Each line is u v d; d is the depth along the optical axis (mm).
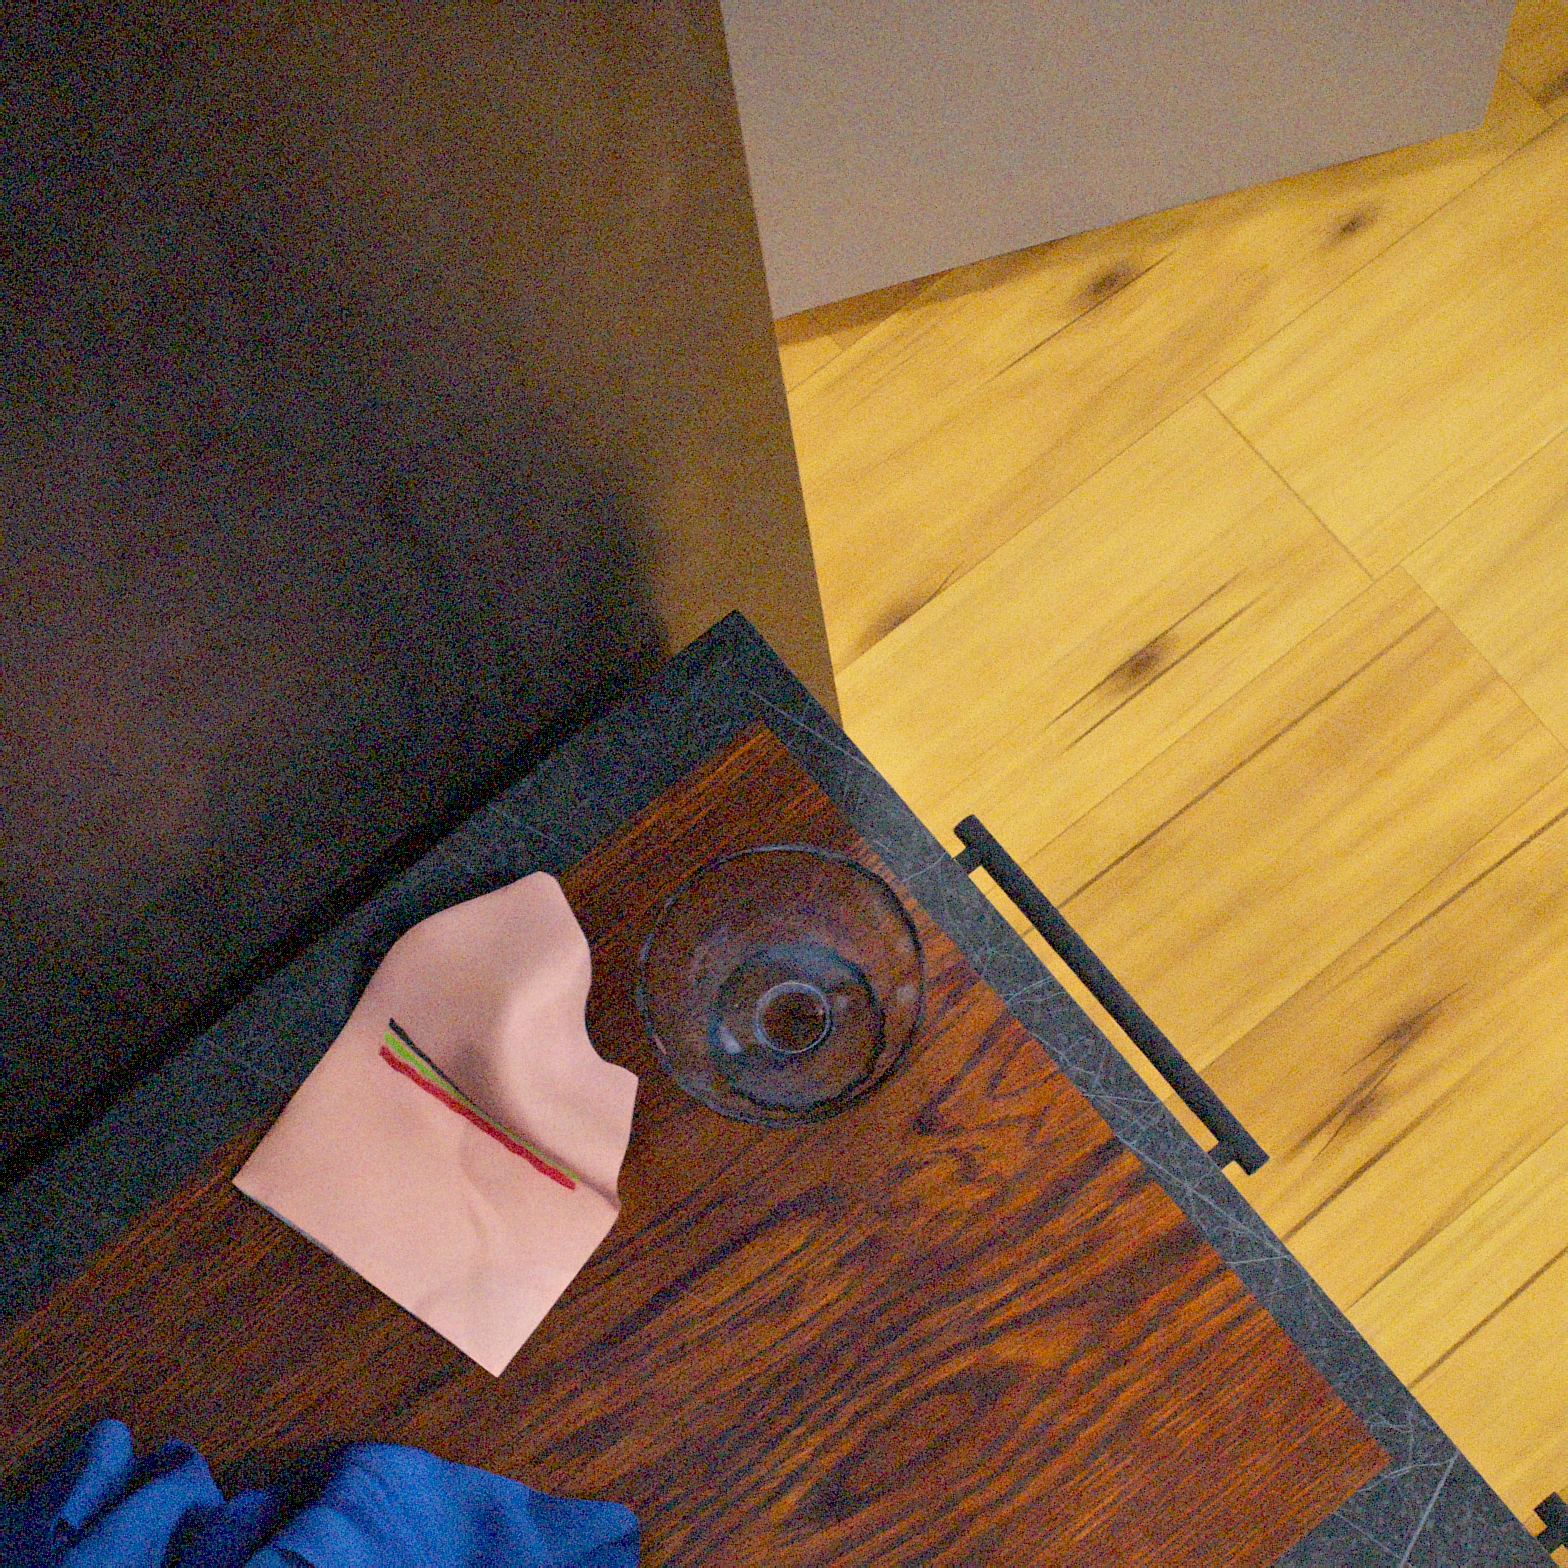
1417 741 2283
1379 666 2295
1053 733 2290
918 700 2296
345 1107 1322
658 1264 1311
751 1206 1315
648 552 1312
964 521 2323
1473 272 2357
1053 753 2287
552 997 1282
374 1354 1305
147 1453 1298
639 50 965
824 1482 1292
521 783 1354
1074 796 2280
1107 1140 1318
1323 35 2119
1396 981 2248
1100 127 2161
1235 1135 1405
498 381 1089
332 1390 1303
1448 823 2271
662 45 972
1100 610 2308
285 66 838
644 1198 1317
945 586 2313
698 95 1016
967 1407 1297
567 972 1282
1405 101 2251
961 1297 1306
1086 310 2355
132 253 862
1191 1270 1306
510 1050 1272
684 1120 1323
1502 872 2263
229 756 1187
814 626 1533
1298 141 2267
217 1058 1332
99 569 998
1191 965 2253
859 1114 1322
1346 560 2312
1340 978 2250
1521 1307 2200
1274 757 2283
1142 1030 1415
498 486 1159
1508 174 2373
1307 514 2320
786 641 1523
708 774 1353
